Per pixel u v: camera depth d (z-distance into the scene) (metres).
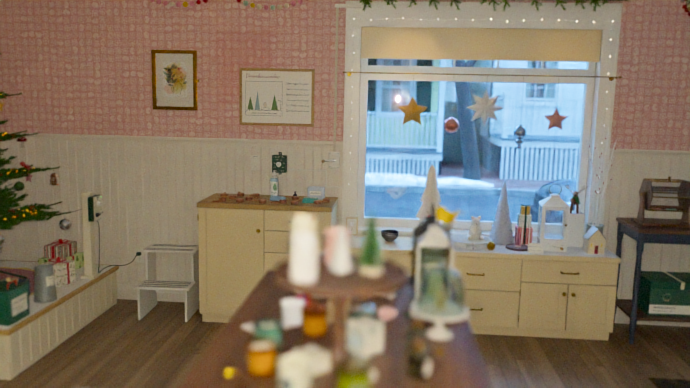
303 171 4.757
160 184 4.866
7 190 4.484
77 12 4.728
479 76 4.646
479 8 4.462
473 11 4.469
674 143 4.503
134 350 4.021
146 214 4.912
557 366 3.915
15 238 5.034
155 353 3.981
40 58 4.804
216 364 1.977
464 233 4.696
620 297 4.696
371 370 1.774
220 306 4.477
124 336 4.249
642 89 4.468
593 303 4.279
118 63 4.758
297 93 4.667
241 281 4.437
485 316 4.349
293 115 4.694
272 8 4.569
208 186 4.837
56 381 3.566
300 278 1.728
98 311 4.603
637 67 4.449
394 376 1.776
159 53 4.707
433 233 2.631
